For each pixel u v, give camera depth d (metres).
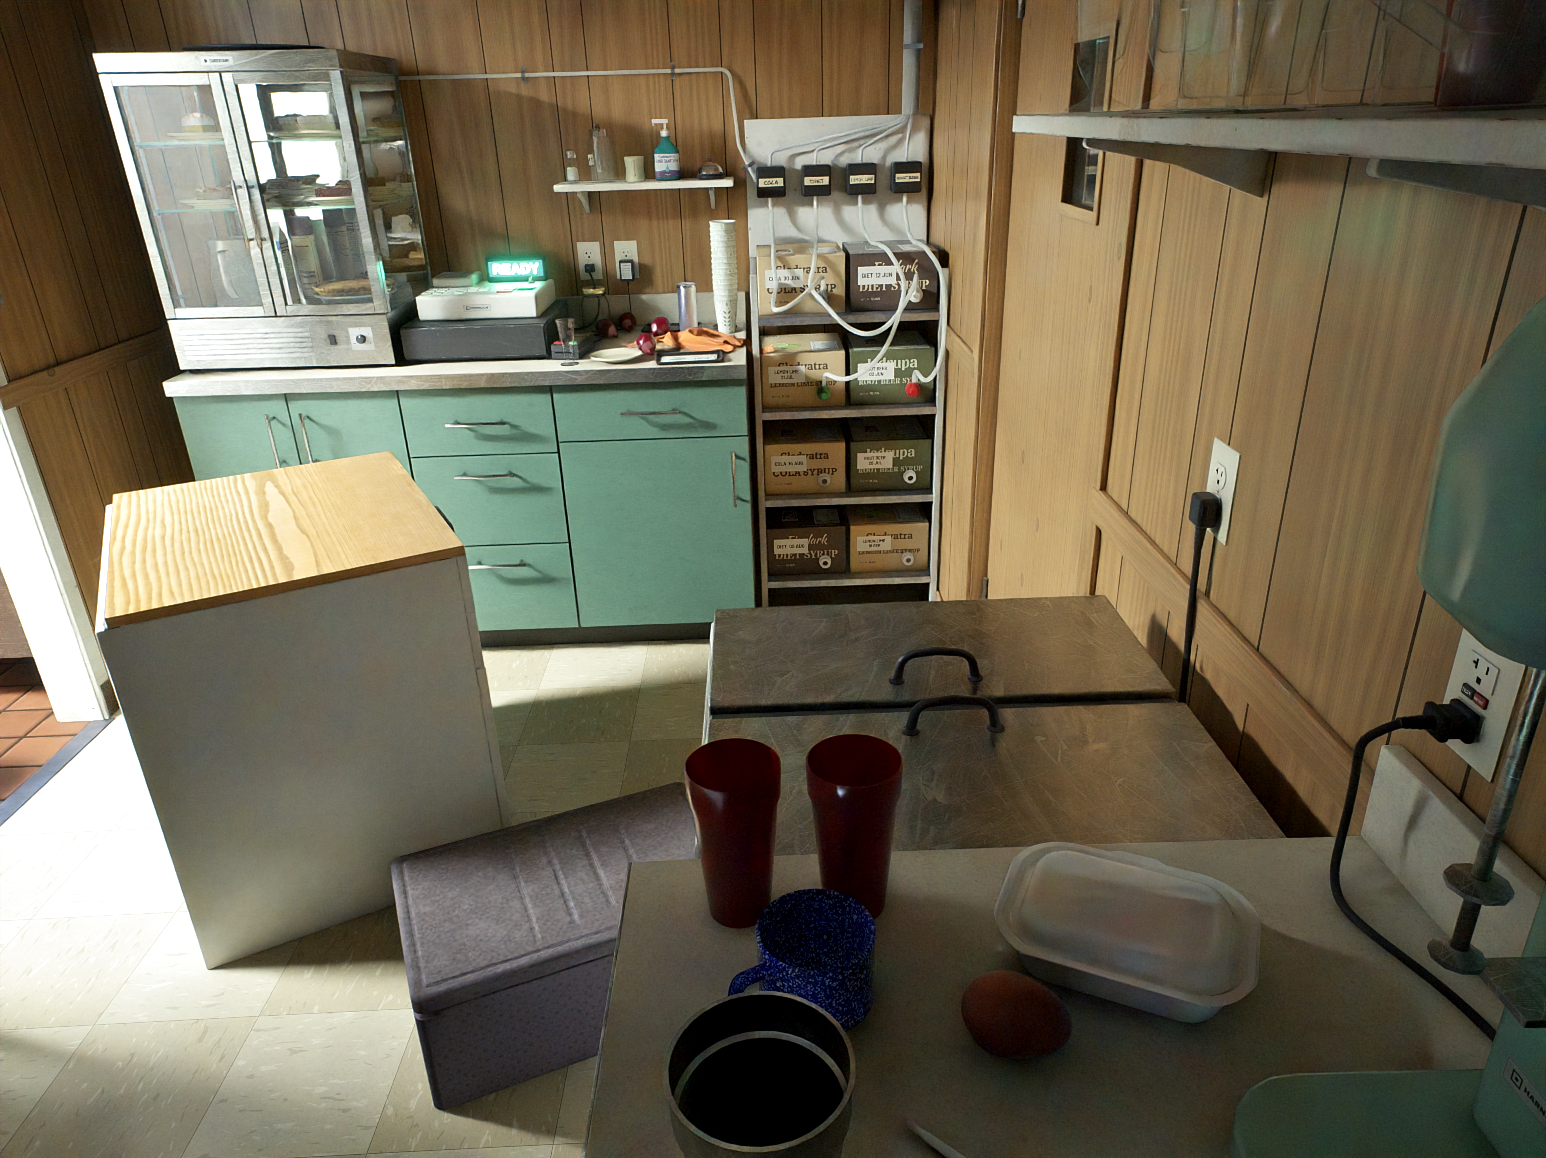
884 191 3.320
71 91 3.033
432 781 2.226
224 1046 1.959
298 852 2.138
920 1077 0.758
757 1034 0.614
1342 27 1.015
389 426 2.998
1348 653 1.036
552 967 1.790
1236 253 1.244
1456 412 0.460
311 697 2.038
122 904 2.326
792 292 3.077
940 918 0.904
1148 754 1.170
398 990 2.067
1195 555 1.335
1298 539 1.123
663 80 3.216
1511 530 0.433
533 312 3.072
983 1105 0.736
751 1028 0.613
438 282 3.196
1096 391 1.728
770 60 3.200
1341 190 1.023
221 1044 1.964
